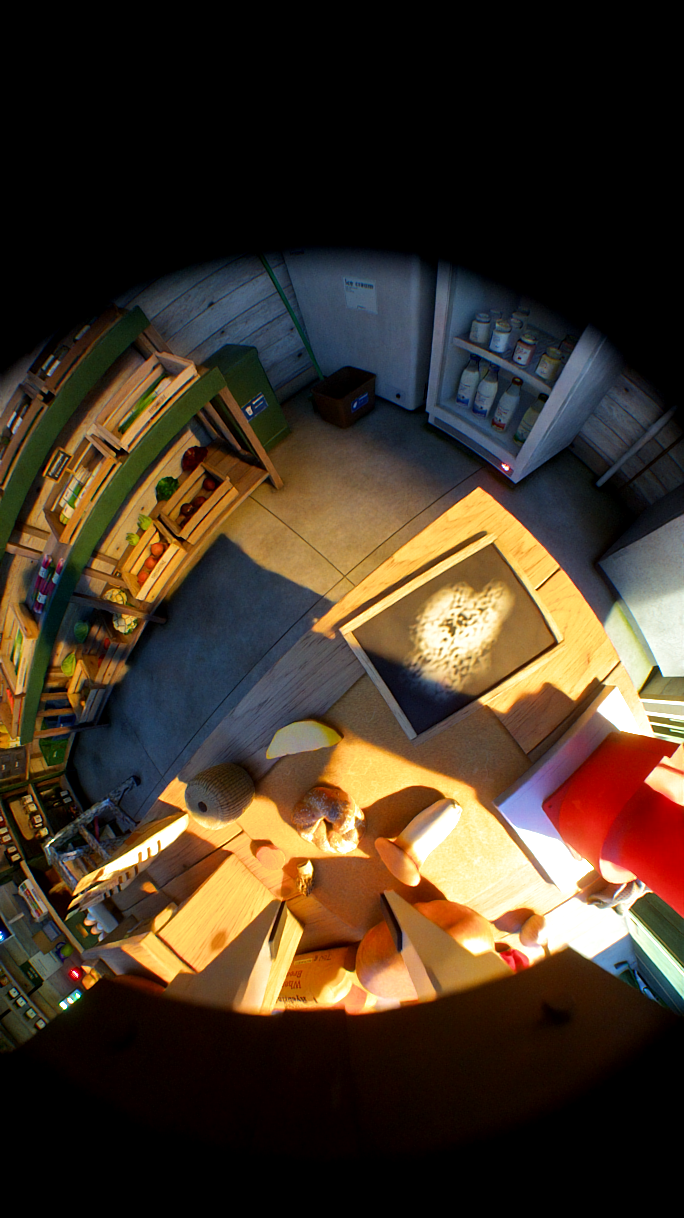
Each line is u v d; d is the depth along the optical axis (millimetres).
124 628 1096
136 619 1138
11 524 413
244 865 332
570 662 196
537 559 189
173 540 926
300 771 287
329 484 946
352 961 286
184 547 1031
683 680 492
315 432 903
